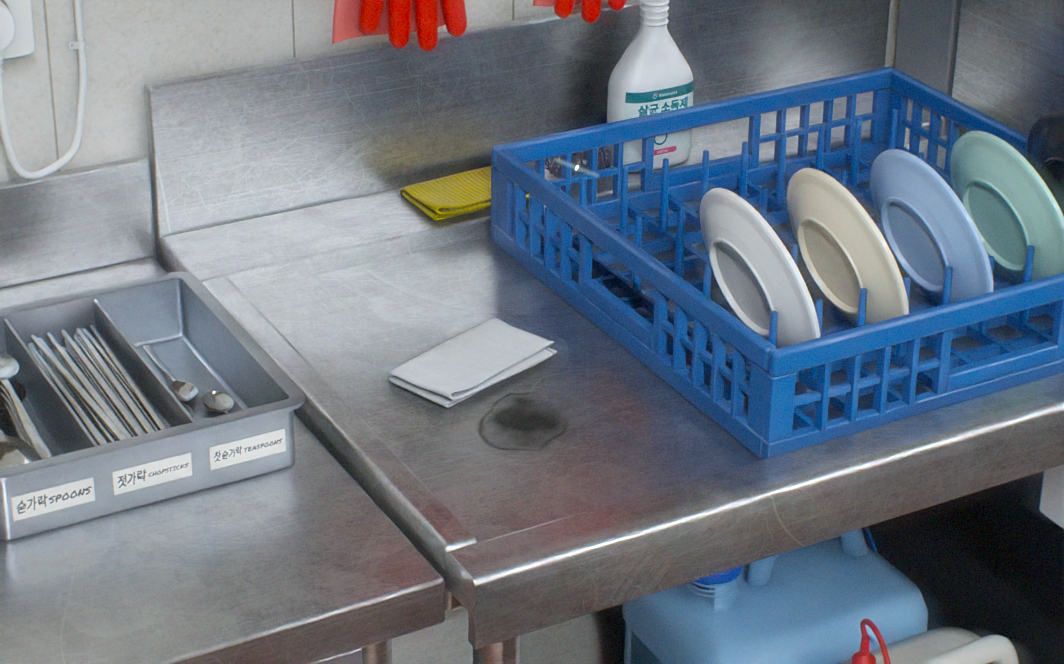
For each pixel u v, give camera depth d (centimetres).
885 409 187.1
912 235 201.1
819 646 235.5
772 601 239.7
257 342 197.5
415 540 172.5
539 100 233.4
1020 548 251.0
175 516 174.8
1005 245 206.2
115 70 209.9
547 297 210.7
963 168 206.2
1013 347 200.4
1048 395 190.1
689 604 239.3
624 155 231.8
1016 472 189.2
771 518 176.5
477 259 218.1
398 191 227.8
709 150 238.8
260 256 213.3
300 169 222.2
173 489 176.6
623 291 210.8
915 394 194.3
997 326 205.4
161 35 210.9
